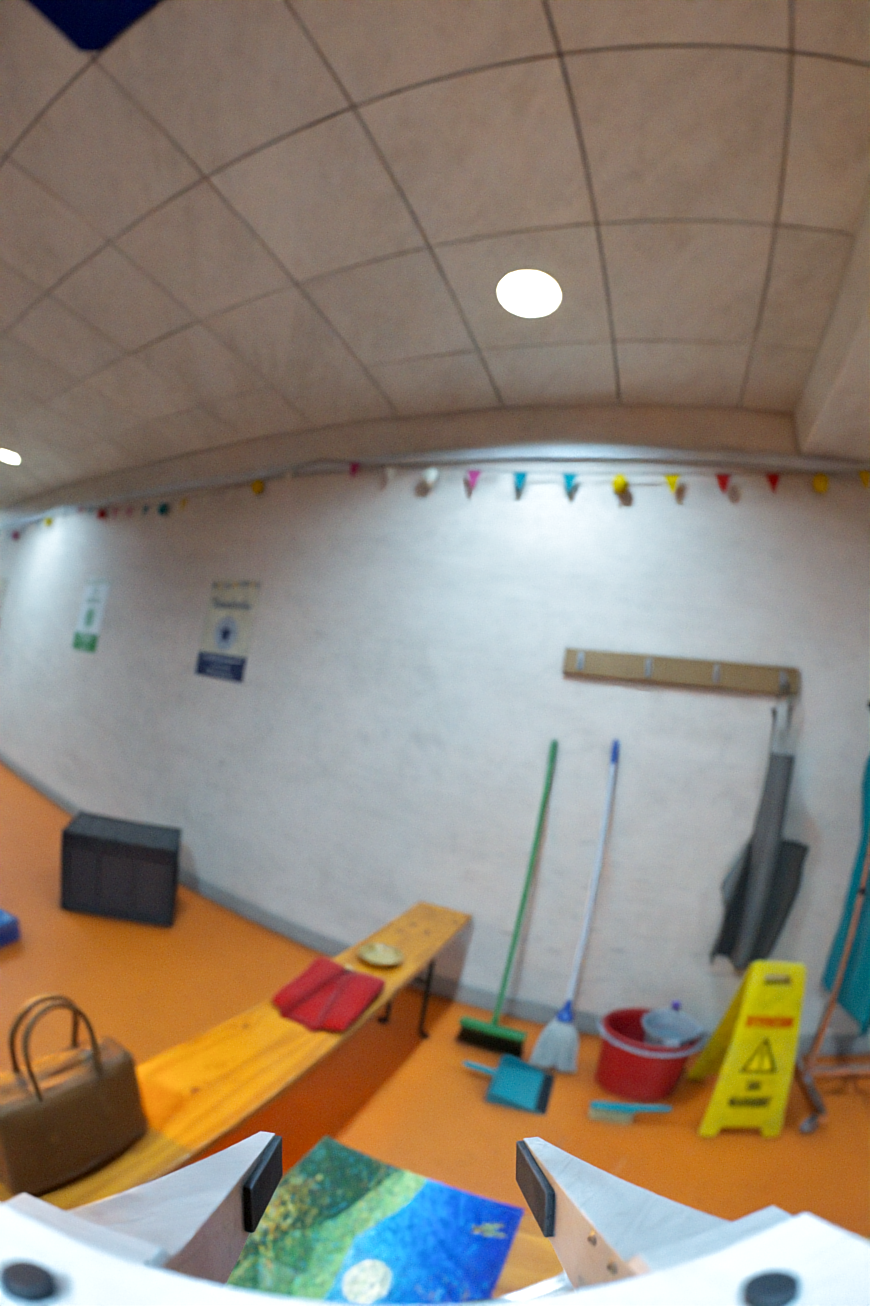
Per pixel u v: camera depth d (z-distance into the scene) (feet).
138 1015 4.287
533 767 6.709
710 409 6.682
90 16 1.419
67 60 1.817
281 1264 0.706
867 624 5.353
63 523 12.997
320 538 8.773
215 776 8.665
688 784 5.926
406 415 8.650
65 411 8.855
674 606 6.425
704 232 3.790
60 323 5.947
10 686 12.729
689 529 6.524
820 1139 2.720
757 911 4.914
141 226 4.300
